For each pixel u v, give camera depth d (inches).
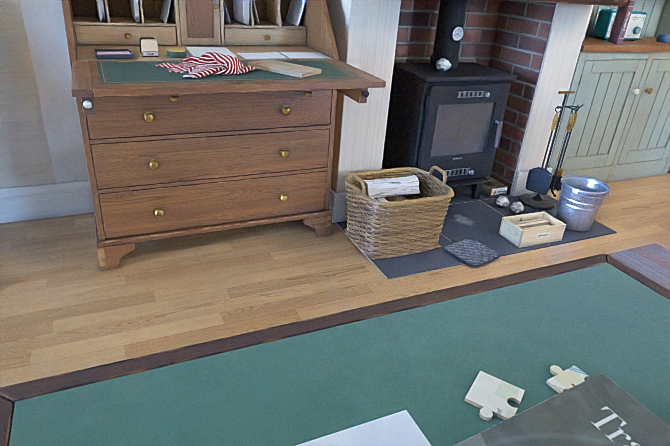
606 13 110.26
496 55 108.59
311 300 71.78
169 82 55.40
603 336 23.28
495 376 20.49
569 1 85.41
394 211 78.50
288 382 19.44
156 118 68.84
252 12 82.08
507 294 25.82
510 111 107.04
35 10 74.84
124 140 68.40
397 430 17.76
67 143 84.63
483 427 18.15
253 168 78.03
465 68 98.26
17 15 74.23
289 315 68.43
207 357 20.35
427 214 81.78
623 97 111.68
